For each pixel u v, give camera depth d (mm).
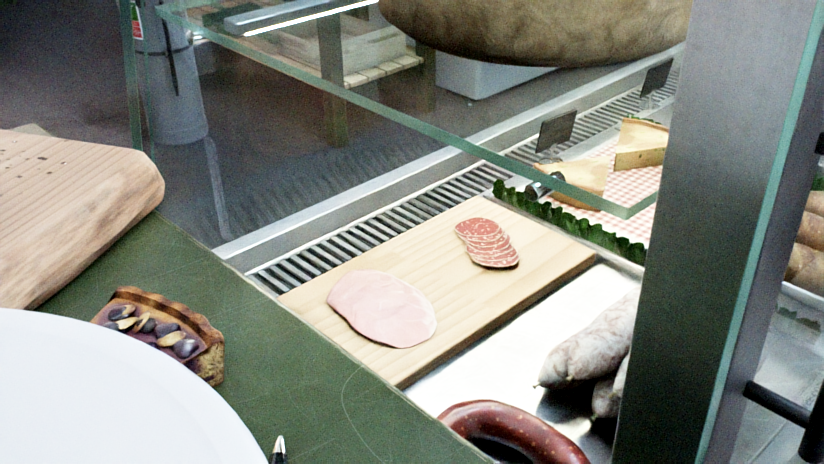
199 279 524
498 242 968
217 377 435
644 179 1134
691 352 368
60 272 508
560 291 924
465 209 1052
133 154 595
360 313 846
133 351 274
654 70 1326
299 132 2848
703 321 356
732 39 296
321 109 3023
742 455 715
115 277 526
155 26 2539
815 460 387
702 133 320
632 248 955
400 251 966
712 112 313
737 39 295
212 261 541
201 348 426
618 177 1140
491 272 927
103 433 244
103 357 273
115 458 236
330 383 438
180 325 442
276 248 979
